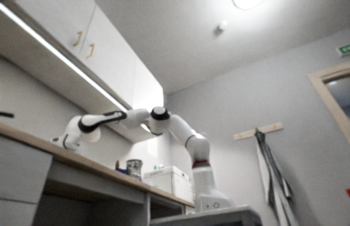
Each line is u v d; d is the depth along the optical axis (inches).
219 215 28.51
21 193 19.75
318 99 86.06
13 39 36.73
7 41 36.98
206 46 99.80
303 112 86.06
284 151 81.58
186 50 100.97
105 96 51.81
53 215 38.82
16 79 40.70
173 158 102.75
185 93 122.03
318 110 83.80
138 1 79.40
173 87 123.36
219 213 28.58
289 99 91.70
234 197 81.09
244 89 105.09
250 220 26.39
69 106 51.45
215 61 108.37
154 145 90.38
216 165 91.10
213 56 105.40
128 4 80.08
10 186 19.07
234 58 107.52
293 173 76.29
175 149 104.97
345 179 68.70
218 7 83.73
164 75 114.35
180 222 30.57
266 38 98.26
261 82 102.73
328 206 67.09
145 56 102.22
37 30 35.62
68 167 27.28
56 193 38.52
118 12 82.45
